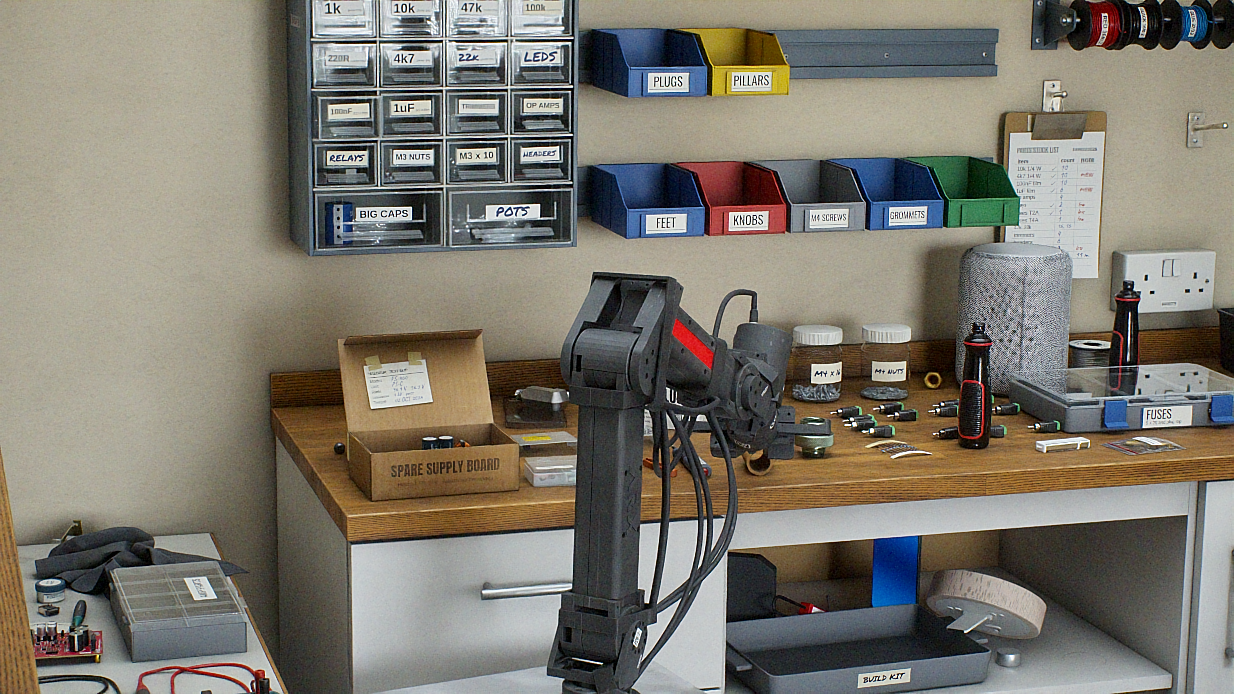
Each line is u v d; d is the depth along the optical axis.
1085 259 3.278
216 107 2.900
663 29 3.038
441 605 2.528
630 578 2.192
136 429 2.948
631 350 2.136
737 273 3.151
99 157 2.869
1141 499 2.790
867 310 3.219
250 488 3.007
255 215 2.941
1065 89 3.245
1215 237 3.362
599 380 2.151
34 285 2.876
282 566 2.978
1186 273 3.312
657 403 2.149
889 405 2.981
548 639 2.573
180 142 2.895
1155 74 3.282
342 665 2.562
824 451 2.751
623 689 2.175
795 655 2.911
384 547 2.496
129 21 2.849
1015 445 2.821
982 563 3.319
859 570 3.262
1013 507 2.740
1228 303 3.390
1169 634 2.870
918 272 3.232
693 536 2.602
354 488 2.581
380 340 2.648
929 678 2.791
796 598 3.159
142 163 2.886
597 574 2.177
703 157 3.105
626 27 3.038
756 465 2.693
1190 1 3.277
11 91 2.823
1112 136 3.281
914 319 3.244
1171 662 2.868
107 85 2.855
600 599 2.174
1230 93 3.324
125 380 2.932
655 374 2.158
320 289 2.984
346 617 2.522
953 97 3.196
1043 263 3.052
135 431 2.948
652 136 3.078
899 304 3.232
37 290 2.878
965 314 3.102
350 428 2.618
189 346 2.948
